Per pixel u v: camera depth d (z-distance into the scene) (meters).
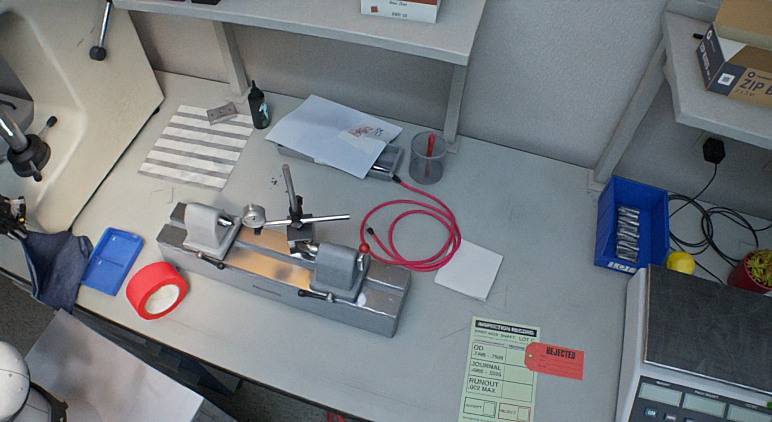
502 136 1.227
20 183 0.972
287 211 1.104
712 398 0.762
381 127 1.241
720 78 0.623
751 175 1.022
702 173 1.077
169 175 1.168
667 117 0.994
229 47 1.179
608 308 0.955
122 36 1.063
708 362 0.769
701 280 0.862
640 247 1.028
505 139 1.232
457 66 1.006
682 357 0.778
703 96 0.644
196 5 0.778
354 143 1.174
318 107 1.287
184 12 0.787
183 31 1.281
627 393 0.796
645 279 0.894
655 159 1.102
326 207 1.109
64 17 0.881
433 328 0.945
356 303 0.890
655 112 0.997
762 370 0.755
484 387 0.875
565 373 0.882
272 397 1.689
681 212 1.085
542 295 0.978
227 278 0.975
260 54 1.268
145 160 1.198
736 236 1.043
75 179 1.043
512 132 1.204
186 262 0.989
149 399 0.829
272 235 0.973
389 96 1.247
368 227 1.067
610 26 0.880
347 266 0.842
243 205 1.115
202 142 1.224
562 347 0.912
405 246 1.049
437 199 1.108
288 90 1.350
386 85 1.219
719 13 0.646
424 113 1.255
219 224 0.902
